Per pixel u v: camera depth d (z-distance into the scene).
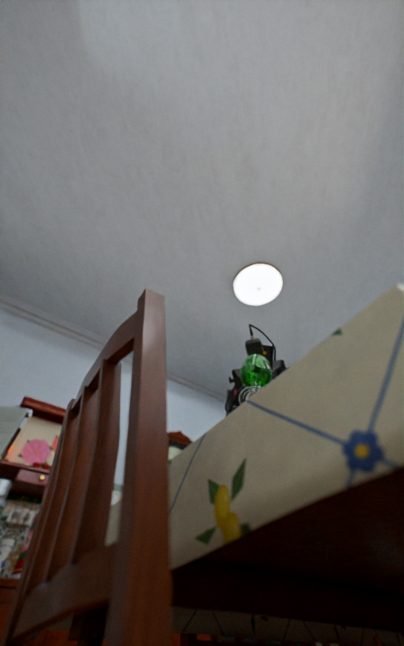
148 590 0.221
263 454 0.313
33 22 1.556
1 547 1.373
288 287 2.625
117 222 2.222
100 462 0.364
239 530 0.291
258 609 0.801
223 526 0.315
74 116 1.801
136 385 0.354
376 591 1.054
